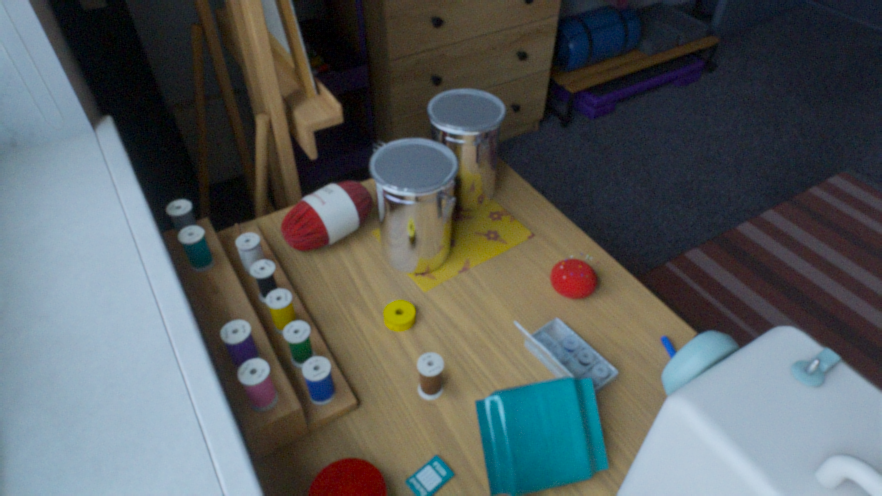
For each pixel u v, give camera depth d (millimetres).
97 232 719
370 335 813
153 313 633
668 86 2788
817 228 2085
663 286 1874
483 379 767
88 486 502
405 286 879
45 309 634
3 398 559
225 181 2216
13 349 598
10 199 758
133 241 709
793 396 434
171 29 1895
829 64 2959
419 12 1820
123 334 613
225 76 1438
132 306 639
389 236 853
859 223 2108
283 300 761
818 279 1911
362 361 783
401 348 799
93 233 717
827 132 2529
